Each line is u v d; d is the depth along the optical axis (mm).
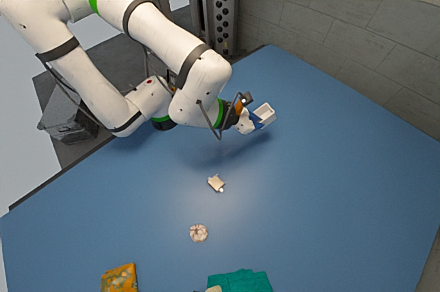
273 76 1034
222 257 569
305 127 834
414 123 1128
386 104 1207
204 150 790
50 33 354
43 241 599
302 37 1397
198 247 588
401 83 1055
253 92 966
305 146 780
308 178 702
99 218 645
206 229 606
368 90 1252
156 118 782
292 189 682
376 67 1117
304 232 597
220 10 1429
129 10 359
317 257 552
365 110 880
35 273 542
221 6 1393
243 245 586
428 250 532
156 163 765
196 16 1923
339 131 815
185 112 453
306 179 700
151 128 865
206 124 509
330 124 839
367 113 868
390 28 932
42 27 339
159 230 621
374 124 830
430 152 732
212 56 373
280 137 810
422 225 576
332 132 814
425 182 660
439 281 537
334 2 1065
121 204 673
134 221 638
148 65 2065
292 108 899
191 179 722
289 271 536
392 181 672
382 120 841
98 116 553
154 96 669
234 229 616
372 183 674
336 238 578
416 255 528
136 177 733
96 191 703
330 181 690
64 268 552
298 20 1327
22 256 570
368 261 532
